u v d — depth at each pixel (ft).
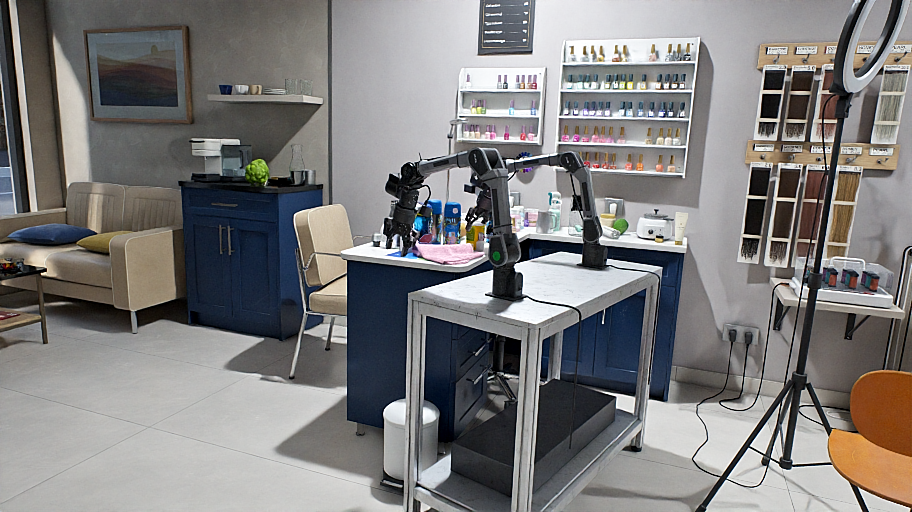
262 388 9.260
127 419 8.115
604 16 9.604
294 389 9.266
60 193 14.843
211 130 12.859
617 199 9.946
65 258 11.629
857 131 8.633
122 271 11.056
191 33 12.612
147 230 11.817
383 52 11.101
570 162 7.031
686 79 9.293
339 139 11.756
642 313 9.158
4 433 7.630
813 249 8.976
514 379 9.193
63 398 8.672
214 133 12.843
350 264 7.394
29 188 14.318
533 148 10.389
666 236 9.194
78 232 12.892
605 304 6.006
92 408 8.396
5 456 7.103
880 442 3.777
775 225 8.977
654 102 9.517
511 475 5.761
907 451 3.692
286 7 11.680
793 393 6.353
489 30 10.271
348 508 6.349
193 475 6.852
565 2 9.784
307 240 9.117
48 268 11.779
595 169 9.846
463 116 10.710
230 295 11.551
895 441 3.719
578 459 6.565
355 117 11.544
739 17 8.924
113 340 11.116
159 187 13.021
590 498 6.688
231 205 10.985
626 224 9.562
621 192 9.978
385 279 7.249
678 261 8.815
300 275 9.338
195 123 12.984
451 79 10.713
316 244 9.172
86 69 13.743
